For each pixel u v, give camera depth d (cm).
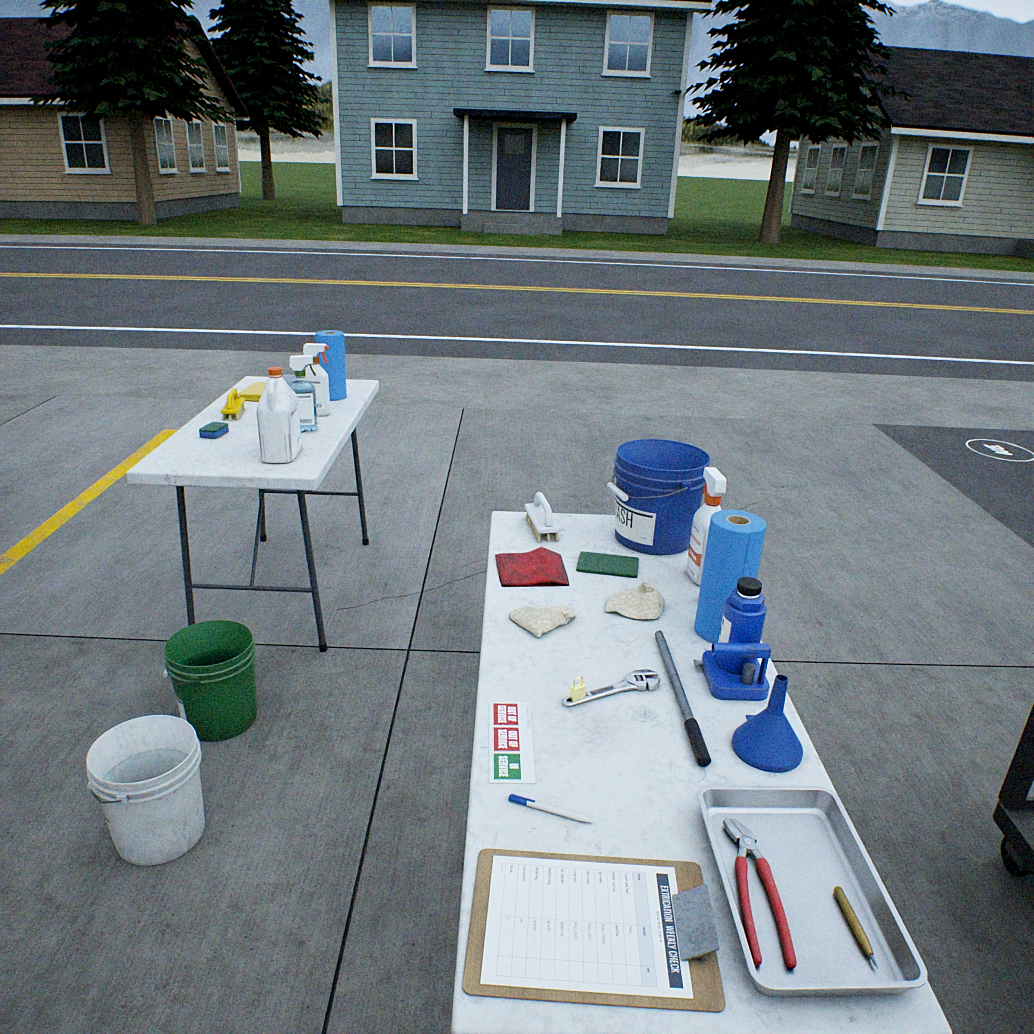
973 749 249.7
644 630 171.0
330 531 380.6
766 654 146.7
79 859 198.4
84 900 187.3
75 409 544.2
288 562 350.2
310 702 261.3
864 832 216.7
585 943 100.6
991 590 348.6
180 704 238.3
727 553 158.5
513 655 160.7
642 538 203.0
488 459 479.5
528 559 197.8
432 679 275.5
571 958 98.5
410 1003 167.8
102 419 525.7
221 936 180.6
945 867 205.7
